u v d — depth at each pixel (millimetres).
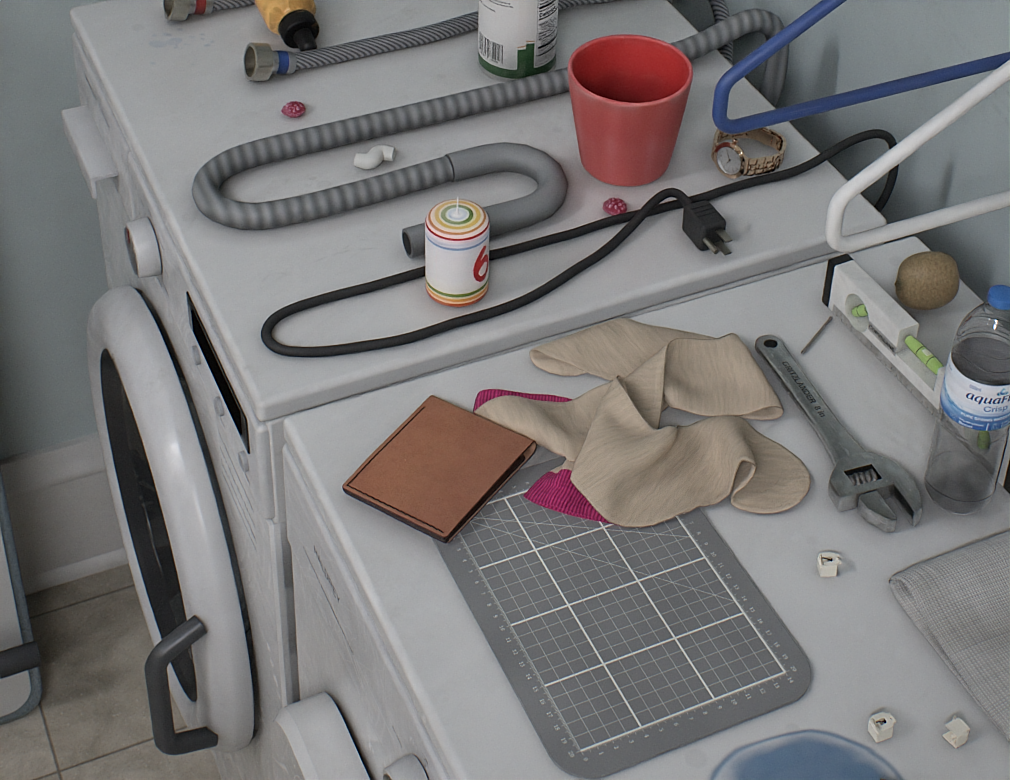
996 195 906
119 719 2053
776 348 1339
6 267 1982
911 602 1145
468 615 1125
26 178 1935
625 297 1402
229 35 1697
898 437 1276
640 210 1470
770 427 1279
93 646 2138
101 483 2174
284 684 1459
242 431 1343
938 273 1369
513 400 1264
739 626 1123
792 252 1462
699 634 1116
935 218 889
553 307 1386
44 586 2205
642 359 1326
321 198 1457
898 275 1384
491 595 1135
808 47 1830
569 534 1181
